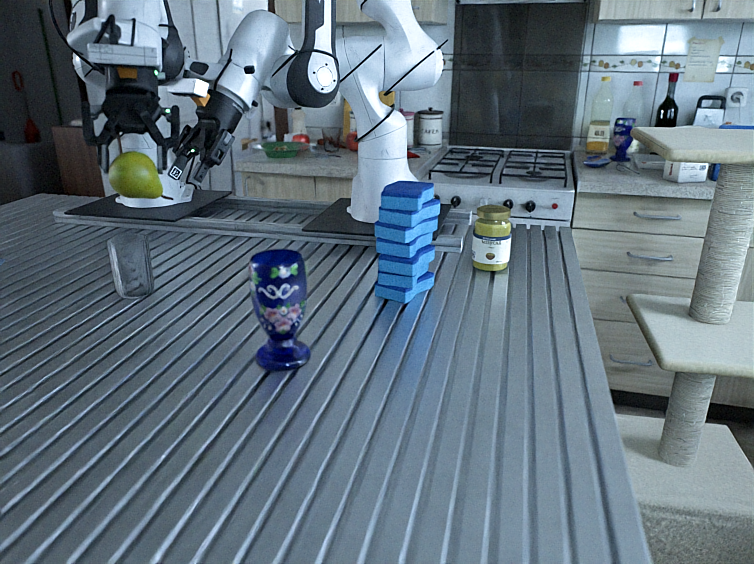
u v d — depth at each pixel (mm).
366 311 976
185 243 1309
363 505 565
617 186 1849
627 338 2059
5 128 4709
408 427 700
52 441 660
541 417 699
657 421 1694
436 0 2111
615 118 2326
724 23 2120
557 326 925
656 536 1424
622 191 1851
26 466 626
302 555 510
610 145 2367
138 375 786
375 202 1318
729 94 2159
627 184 1840
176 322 954
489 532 550
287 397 738
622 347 2075
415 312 973
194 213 1542
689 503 1391
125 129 881
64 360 823
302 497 575
